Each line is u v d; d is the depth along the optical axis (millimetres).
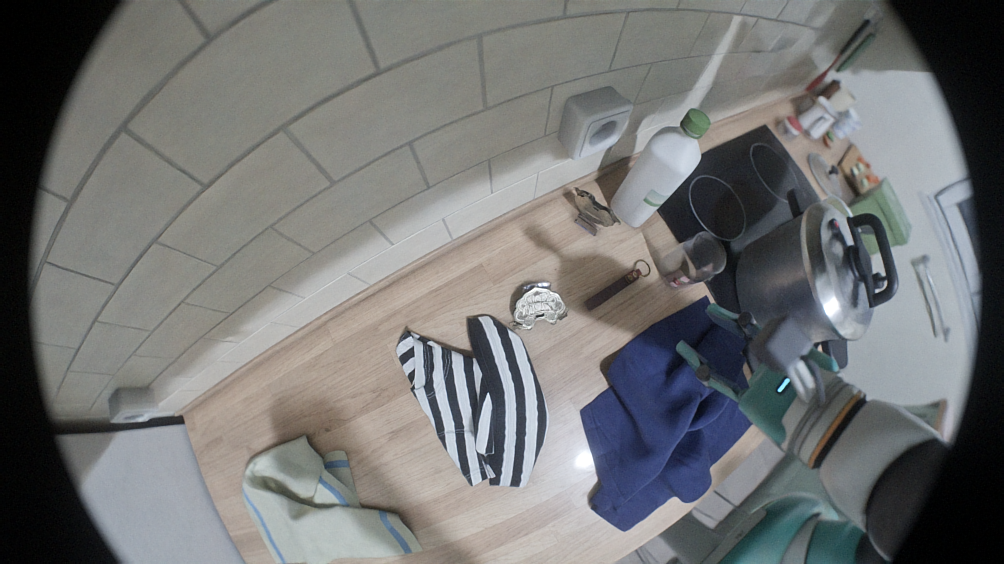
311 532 306
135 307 142
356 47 124
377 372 409
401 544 333
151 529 162
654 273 447
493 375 374
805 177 510
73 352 91
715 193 484
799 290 288
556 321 425
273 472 352
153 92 63
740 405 159
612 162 473
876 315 704
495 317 431
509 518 351
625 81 273
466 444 379
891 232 359
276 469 353
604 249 458
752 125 555
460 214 380
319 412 390
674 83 313
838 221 262
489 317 419
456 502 358
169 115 79
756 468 1092
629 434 375
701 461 331
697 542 589
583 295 439
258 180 160
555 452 379
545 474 370
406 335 407
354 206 253
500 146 291
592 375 408
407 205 300
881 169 506
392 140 209
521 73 208
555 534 342
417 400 399
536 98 246
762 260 368
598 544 335
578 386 404
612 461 365
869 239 438
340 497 349
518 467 359
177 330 208
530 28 167
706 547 546
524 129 283
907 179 406
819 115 489
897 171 438
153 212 109
